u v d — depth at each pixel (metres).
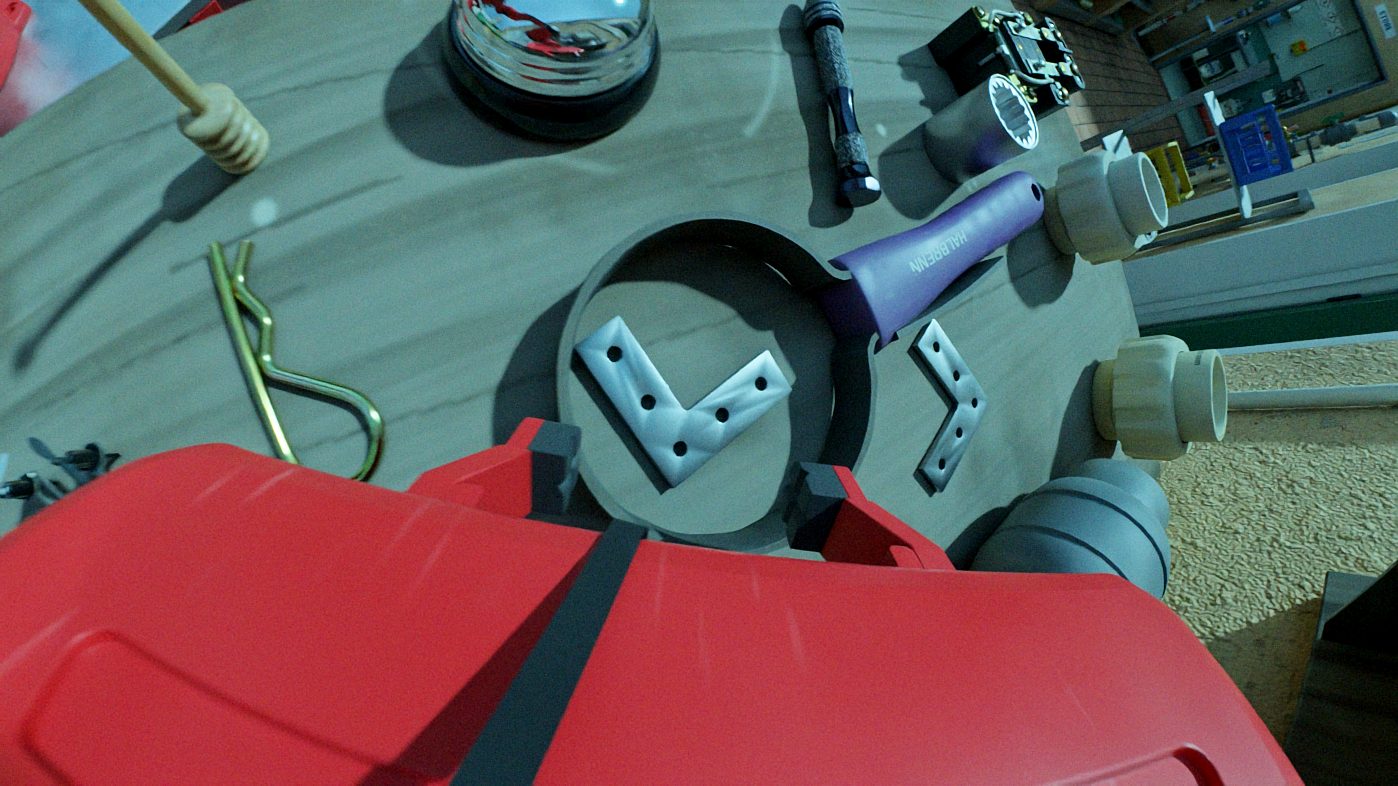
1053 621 0.055
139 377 0.098
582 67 0.120
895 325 0.159
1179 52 2.610
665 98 0.160
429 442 0.130
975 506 0.205
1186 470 0.289
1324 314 0.567
